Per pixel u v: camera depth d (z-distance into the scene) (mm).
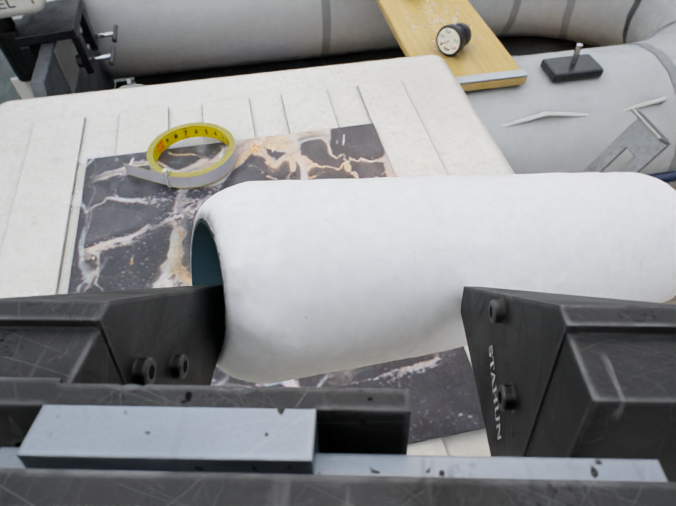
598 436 88
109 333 99
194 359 150
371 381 367
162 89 603
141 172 492
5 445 86
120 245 446
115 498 68
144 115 566
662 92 1032
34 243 451
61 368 89
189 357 146
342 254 169
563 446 95
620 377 86
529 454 114
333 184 188
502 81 985
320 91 595
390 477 70
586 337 93
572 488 68
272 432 75
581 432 88
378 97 587
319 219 171
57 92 1093
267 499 68
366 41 1589
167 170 477
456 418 350
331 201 178
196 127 529
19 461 79
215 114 568
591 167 479
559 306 96
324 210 174
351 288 169
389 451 84
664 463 92
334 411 78
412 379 368
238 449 73
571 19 1587
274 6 1449
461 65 1012
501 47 1053
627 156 1043
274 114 573
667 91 1034
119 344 103
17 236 456
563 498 67
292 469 73
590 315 94
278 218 166
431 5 1166
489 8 1568
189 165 510
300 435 75
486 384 151
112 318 100
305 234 166
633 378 86
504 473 76
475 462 77
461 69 1003
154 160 502
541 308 106
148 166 510
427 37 1078
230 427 76
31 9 1057
